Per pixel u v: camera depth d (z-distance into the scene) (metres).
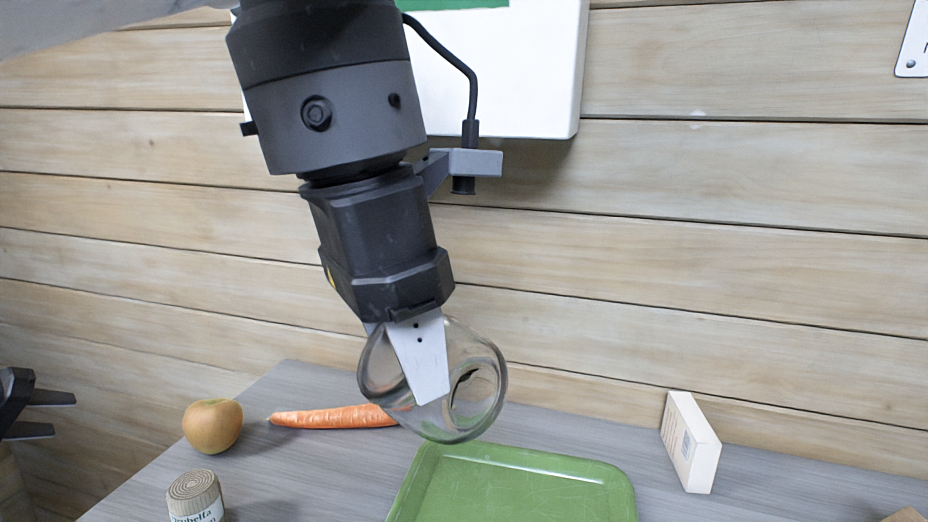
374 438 0.615
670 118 0.520
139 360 0.930
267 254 0.747
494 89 0.425
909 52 0.438
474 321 0.673
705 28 0.481
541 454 0.571
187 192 0.755
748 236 0.531
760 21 0.465
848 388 0.551
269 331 0.799
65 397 0.614
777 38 0.466
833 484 0.548
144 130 0.741
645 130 0.527
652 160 0.535
